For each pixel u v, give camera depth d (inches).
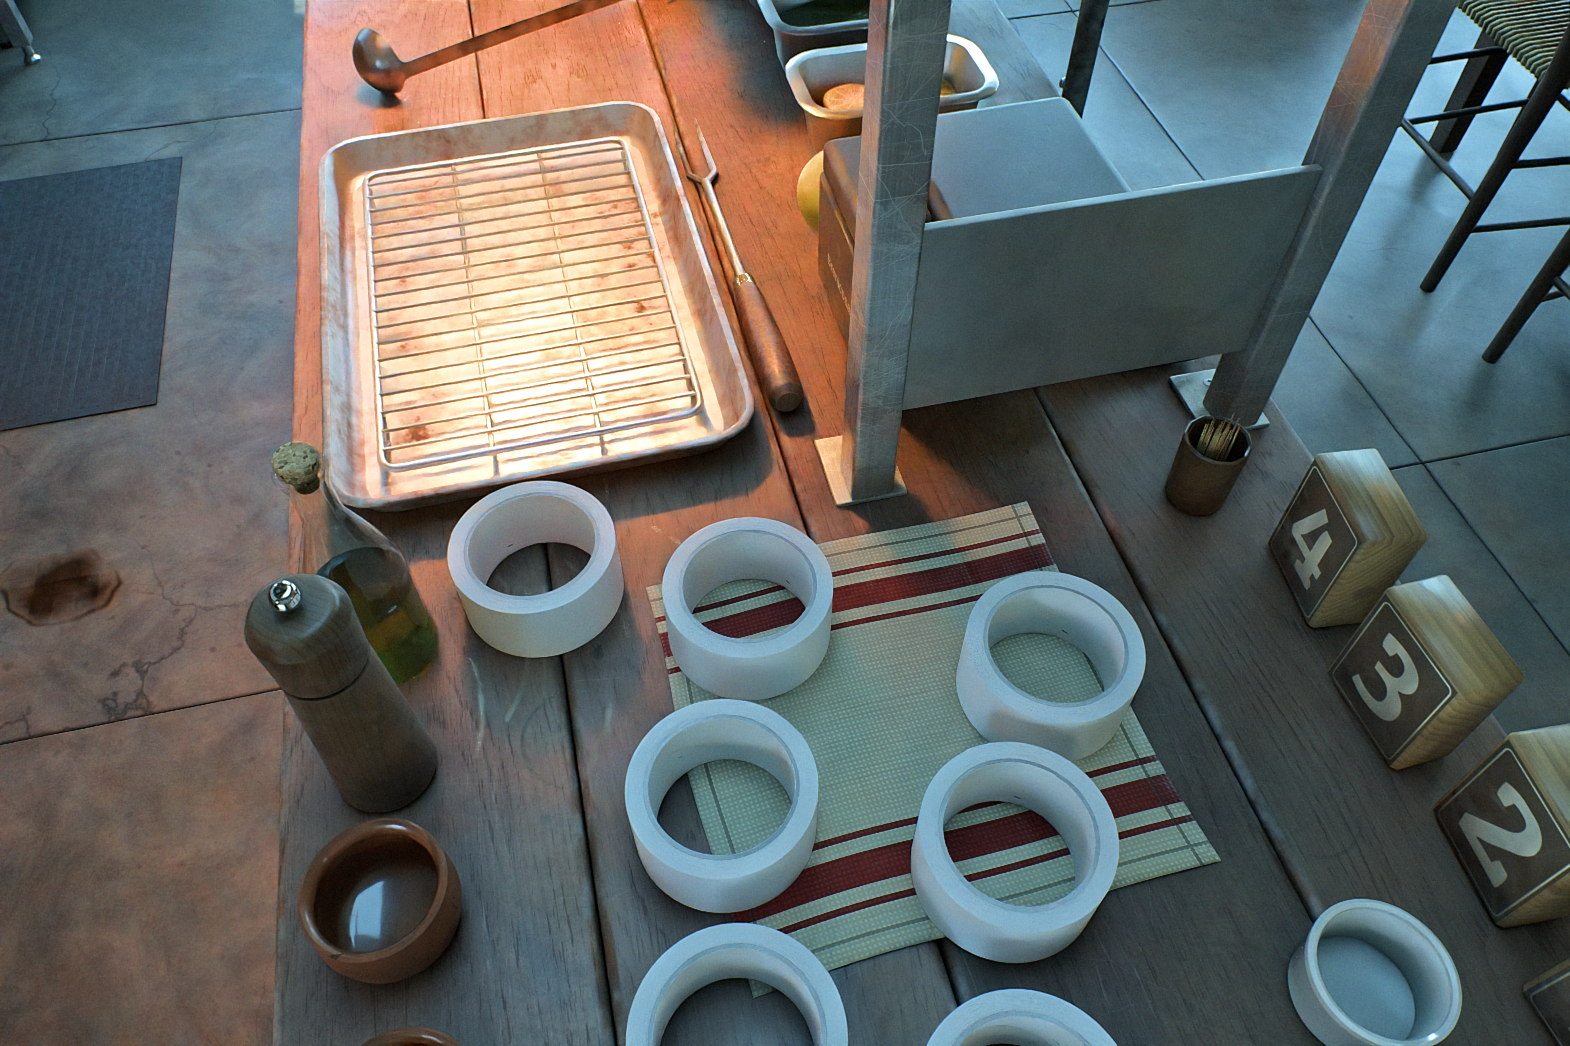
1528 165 80.84
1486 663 23.38
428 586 28.81
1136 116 104.01
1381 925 22.53
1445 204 96.10
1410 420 80.85
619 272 35.11
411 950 21.72
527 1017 22.49
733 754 25.58
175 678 67.76
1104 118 103.77
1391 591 24.51
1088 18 53.54
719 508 30.36
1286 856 24.62
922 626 28.03
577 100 42.20
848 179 30.90
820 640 26.41
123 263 90.71
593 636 27.76
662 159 38.38
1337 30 113.31
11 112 103.90
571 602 26.23
